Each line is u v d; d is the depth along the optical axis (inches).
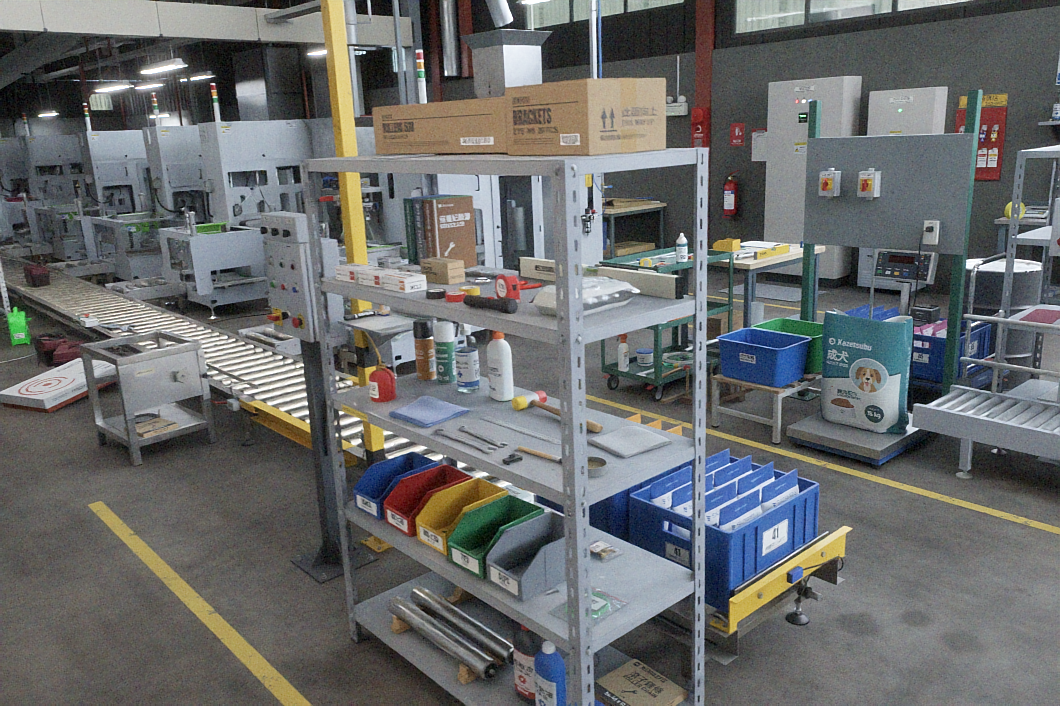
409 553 99.50
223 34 419.71
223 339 241.81
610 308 79.60
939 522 141.57
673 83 383.77
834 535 106.03
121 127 946.78
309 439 169.54
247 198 361.38
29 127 859.84
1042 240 169.32
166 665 112.45
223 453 186.87
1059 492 150.80
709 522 99.54
